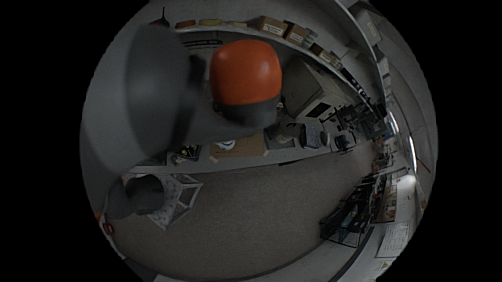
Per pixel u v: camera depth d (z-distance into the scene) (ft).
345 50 1.385
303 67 1.688
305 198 5.036
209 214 3.406
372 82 2.250
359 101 3.851
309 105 1.792
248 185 4.419
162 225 1.058
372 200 3.589
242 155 1.787
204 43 1.227
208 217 3.337
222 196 3.890
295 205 4.717
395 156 9.194
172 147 0.219
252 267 2.697
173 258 1.581
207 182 3.894
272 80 0.411
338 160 7.193
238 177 4.410
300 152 2.228
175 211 2.884
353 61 1.650
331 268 1.462
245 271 2.478
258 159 1.859
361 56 1.260
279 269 2.680
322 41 1.344
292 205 4.671
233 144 1.626
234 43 0.293
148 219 2.027
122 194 0.359
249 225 3.726
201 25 0.626
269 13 0.834
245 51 0.302
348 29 0.605
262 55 0.325
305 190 5.215
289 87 2.244
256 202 4.236
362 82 2.443
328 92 1.466
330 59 1.372
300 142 2.332
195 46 1.210
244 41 0.294
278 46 1.620
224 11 0.677
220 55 0.309
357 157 9.030
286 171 5.261
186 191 3.426
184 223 2.823
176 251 1.921
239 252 2.999
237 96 0.428
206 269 1.962
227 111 0.512
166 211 1.244
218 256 2.604
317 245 3.857
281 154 2.048
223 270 2.221
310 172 5.752
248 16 0.879
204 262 2.179
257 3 0.603
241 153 1.794
